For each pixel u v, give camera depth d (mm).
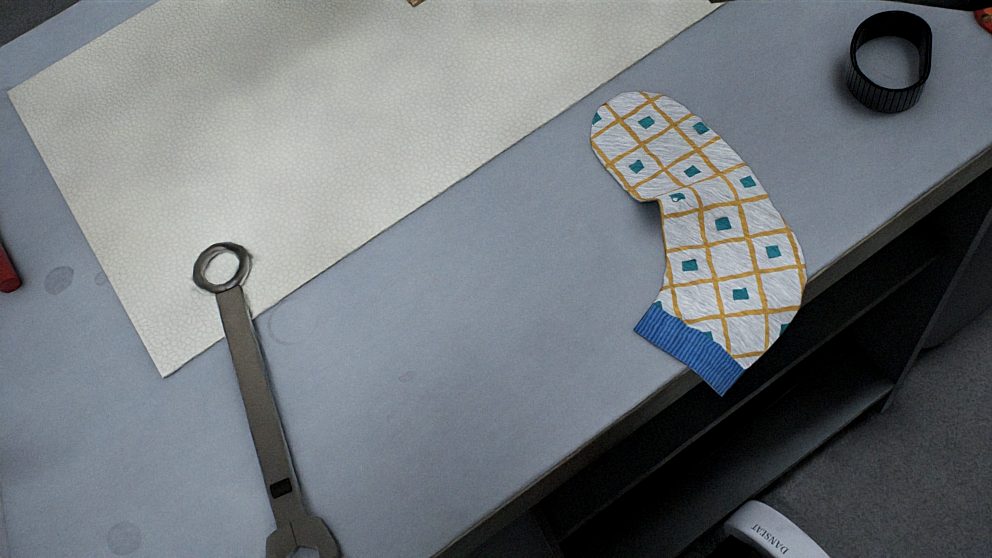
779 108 654
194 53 760
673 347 583
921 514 1351
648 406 582
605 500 951
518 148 672
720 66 678
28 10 2129
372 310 630
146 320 651
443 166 672
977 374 1429
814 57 669
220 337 636
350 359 616
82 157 728
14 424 633
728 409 975
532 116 680
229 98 732
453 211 656
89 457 613
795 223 612
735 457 1311
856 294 1010
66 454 617
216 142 714
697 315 590
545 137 673
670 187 633
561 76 692
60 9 2114
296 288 645
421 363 607
